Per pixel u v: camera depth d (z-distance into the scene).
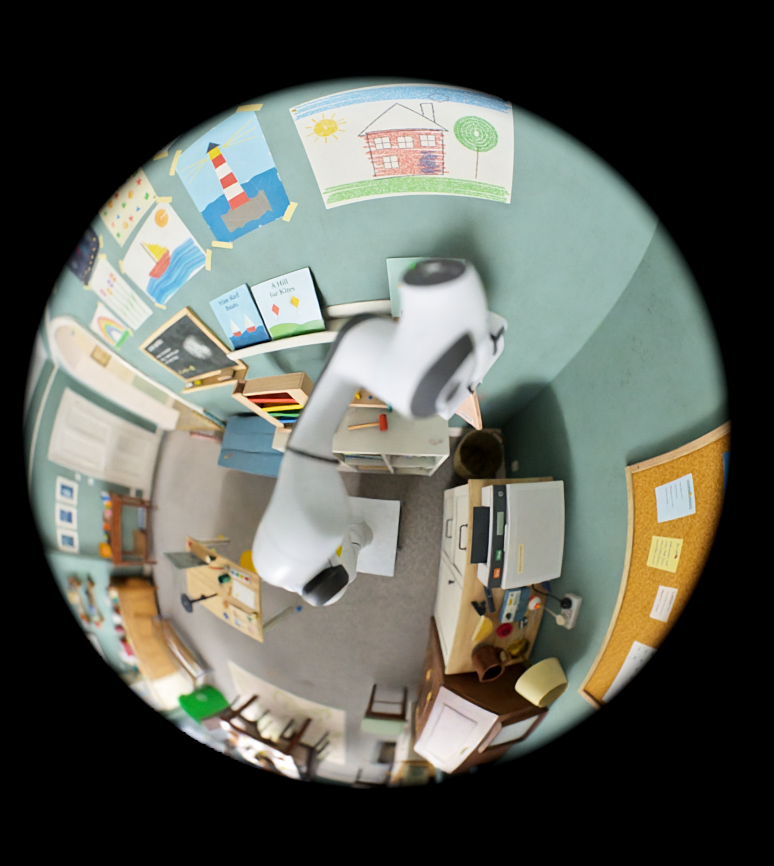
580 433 0.569
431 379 0.174
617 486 0.343
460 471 1.381
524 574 0.492
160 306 0.411
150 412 1.830
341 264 0.426
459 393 0.210
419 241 0.348
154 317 0.448
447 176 0.174
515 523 0.568
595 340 0.422
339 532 0.217
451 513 1.144
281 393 0.721
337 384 0.255
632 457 0.290
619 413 0.353
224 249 0.314
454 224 0.287
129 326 0.419
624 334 0.272
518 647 0.441
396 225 0.313
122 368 1.402
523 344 0.609
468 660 0.487
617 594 0.184
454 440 1.607
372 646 1.092
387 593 1.269
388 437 0.905
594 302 0.317
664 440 0.161
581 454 0.558
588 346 0.468
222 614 0.861
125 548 1.197
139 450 1.873
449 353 0.169
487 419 1.295
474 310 0.159
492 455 1.368
